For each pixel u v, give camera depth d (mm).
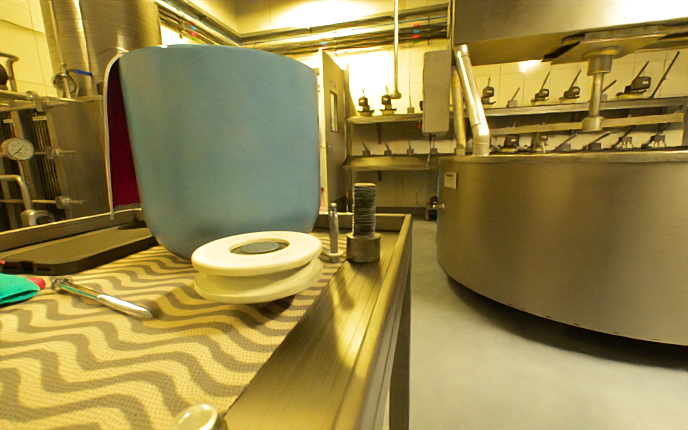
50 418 105
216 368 128
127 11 1828
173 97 197
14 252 311
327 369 127
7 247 320
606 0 1495
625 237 1158
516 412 1037
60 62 1622
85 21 1724
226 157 207
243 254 168
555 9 1554
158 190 215
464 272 1713
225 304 184
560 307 1320
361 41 4304
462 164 1660
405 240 248
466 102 1617
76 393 116
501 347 1388
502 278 1492
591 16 1522
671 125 3588
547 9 1562
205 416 74
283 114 223
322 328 157
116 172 253
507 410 1046
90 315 175
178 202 212
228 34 4527
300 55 4564
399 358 368
